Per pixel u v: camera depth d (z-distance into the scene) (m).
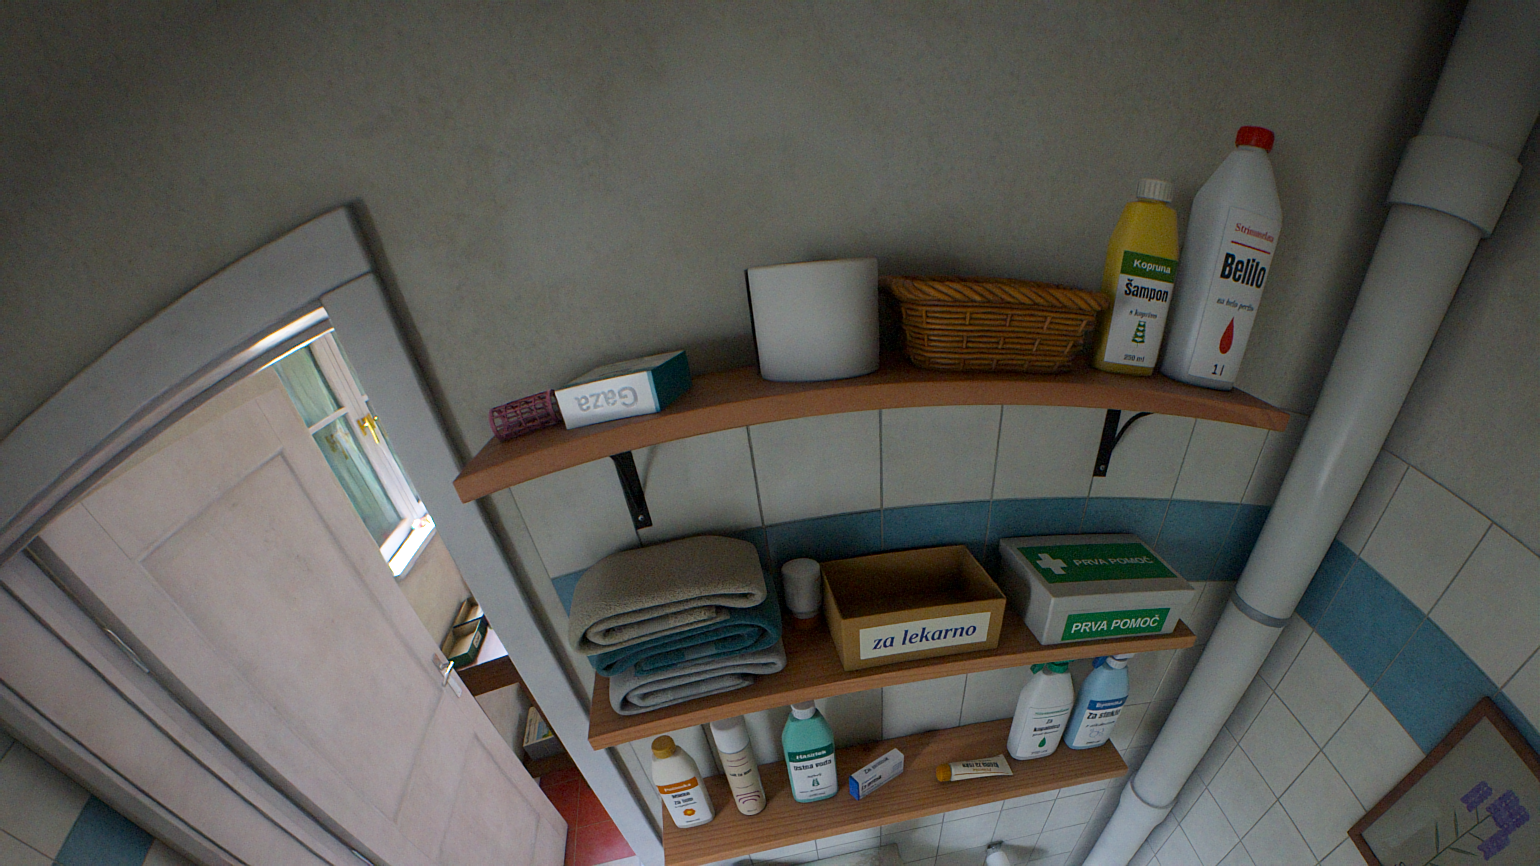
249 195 0.154
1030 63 0.204
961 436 0.533
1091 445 0.555
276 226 0.182
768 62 0.198
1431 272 0.251
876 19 0.176
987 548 0.675
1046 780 0.908
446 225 0.243
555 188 0.249
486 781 1.775
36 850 0.405
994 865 1.370
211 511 0.632
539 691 0.694
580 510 0.516
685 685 0.606
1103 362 0.396
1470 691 0.467
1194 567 0.743
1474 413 0.328
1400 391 0.369
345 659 1.082
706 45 0.180
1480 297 0.252
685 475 0.516
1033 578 0.605
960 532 0.648
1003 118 0.247
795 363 0.353
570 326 0.355
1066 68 0.205
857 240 0.341
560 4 0.133
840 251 0.348
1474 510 0.381
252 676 0.788
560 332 0.357
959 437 0.534
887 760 0.889
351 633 1.102
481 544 0.498
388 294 0.269
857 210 0.316
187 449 0.539
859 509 0.598
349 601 1.088
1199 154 0.257
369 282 0.247
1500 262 0.213
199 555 0.620
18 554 0.304
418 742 1.400
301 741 0.928
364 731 1.154
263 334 0.244
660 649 0.554
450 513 0.456
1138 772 1.182
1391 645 0.571
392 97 0.147
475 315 0.316
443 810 1.487
